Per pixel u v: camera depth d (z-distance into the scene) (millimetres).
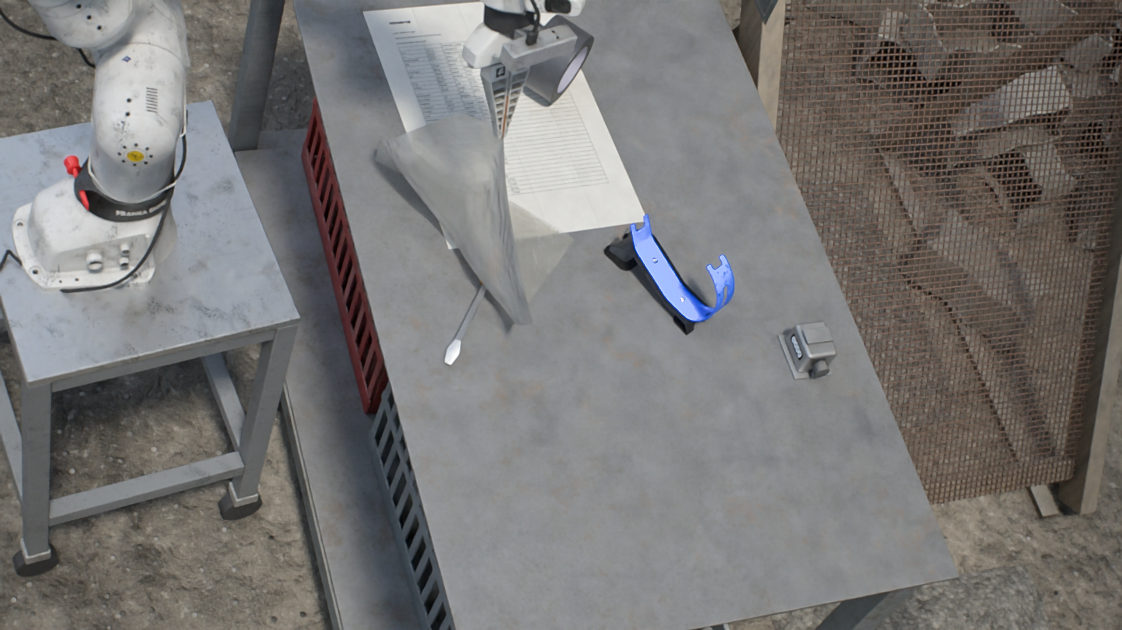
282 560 2773
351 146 2266
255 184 2966
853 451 2220
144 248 2226
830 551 2124
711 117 2483
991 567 3165
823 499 2165
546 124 2384
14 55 3183
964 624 3046
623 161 2387
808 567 2102
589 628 1972
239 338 2277
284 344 2343
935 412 3029
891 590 2118
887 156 3671
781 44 2614
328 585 2602
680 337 2244
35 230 2198
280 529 2803
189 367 2922
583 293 2239
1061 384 3469
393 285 2161
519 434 2092
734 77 2542
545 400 2130
